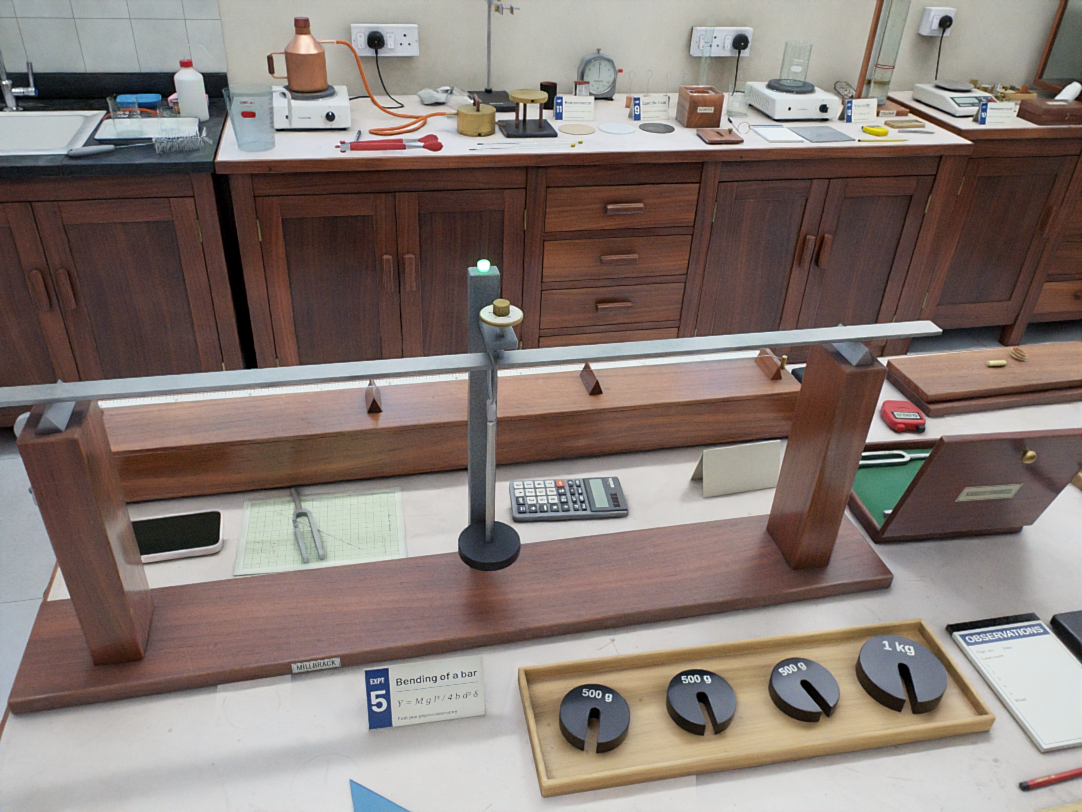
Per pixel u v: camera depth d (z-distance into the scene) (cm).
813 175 260.7
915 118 286.0
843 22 301.3
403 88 280.3
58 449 76.1
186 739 86.2
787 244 272.2
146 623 93.5
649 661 95.9
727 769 85.9
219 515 113.0
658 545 110.2
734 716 90.8
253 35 262.3
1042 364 152.6
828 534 105.1
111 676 89.5
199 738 86.4
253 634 95.0
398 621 97.6
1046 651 100.1
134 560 90.9
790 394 130.8
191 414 118.0
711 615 103.5
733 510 120.2
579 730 86.5
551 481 121.9
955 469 103.9
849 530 114.4
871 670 94.1
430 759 85.6
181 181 220.9
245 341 270.6
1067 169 298.1
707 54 291.9
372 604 99.5
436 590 101.8
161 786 81.9
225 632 95.1
